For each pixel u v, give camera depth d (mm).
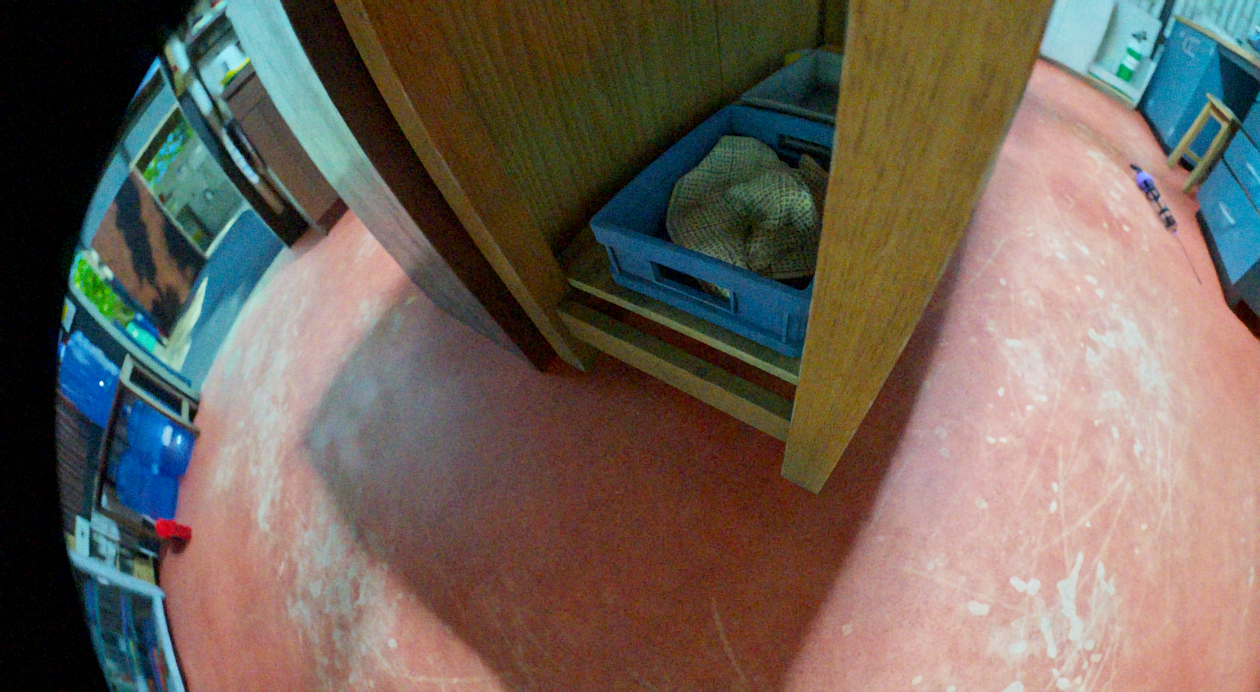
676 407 636
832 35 852
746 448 606
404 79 187
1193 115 807
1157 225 845
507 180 354
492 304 502
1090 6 940
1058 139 1006
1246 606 392
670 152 456
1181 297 720
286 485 601
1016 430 598
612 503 581
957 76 88
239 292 1031
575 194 538
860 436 607
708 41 564
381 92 200
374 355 722
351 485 600
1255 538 447
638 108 541
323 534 558
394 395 675
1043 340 664
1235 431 558
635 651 498
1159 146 1166
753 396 462
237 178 597
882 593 517
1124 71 1185
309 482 604
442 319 742
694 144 486
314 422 664
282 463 625
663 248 386
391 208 342
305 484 602
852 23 88
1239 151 507
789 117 485
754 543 553
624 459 606
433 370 691
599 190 577
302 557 535
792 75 596
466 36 245
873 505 566
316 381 712
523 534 565
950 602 505
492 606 520
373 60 161
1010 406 615
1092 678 426
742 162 531
